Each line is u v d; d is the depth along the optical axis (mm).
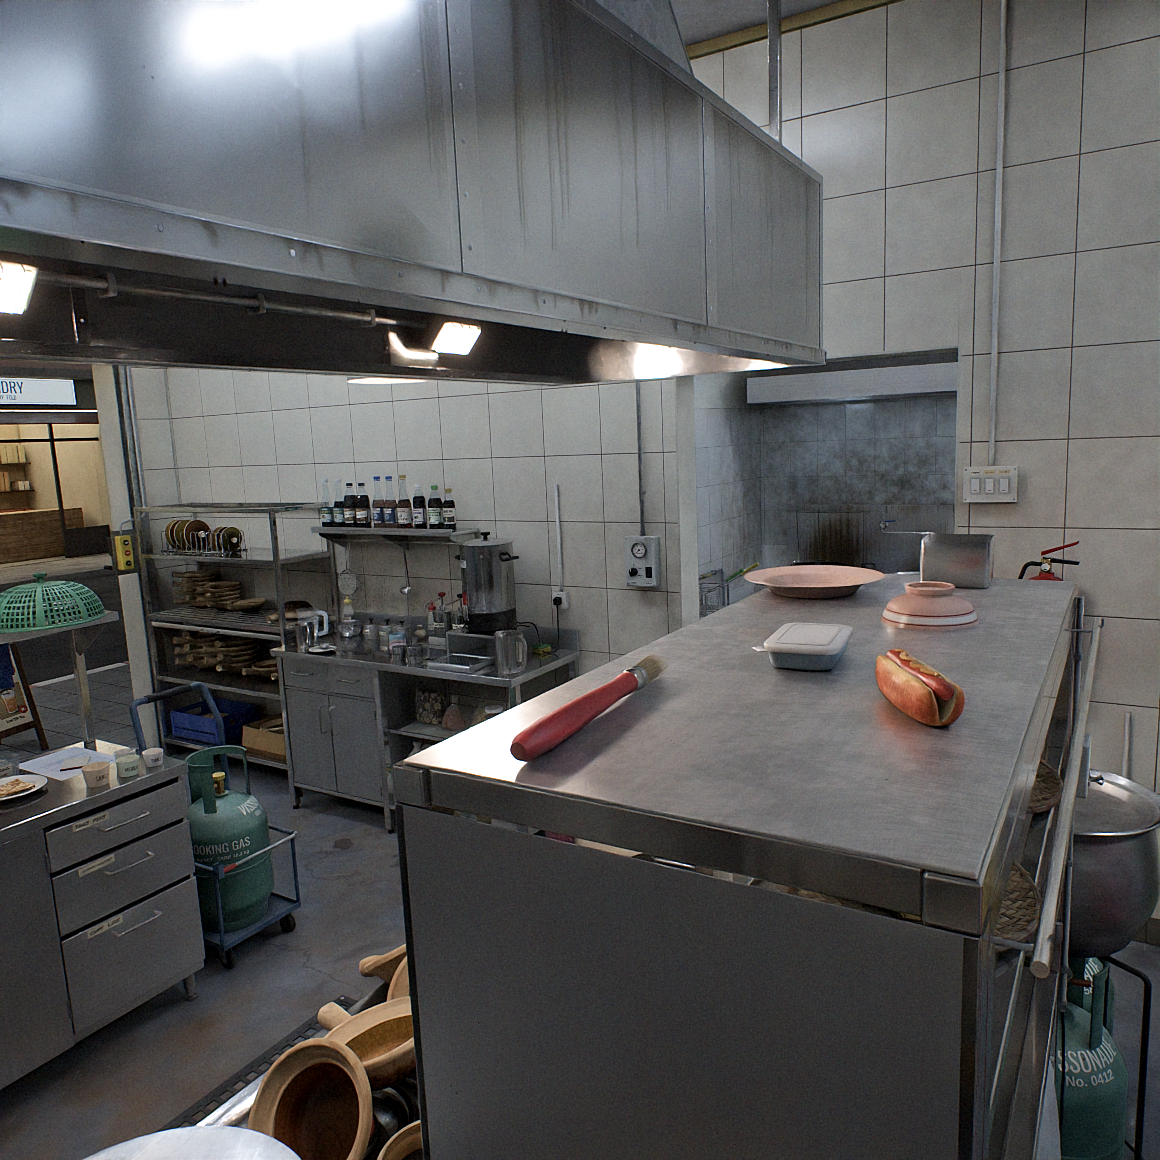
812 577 1714
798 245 2018
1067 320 2963
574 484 4058
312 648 4411
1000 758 791
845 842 644
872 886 634
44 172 629
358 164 878
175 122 711
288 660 4480
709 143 1582
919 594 1327
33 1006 2552
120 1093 2616
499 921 816
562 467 4077
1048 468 3060
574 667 4155
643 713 964
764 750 836
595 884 752
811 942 657
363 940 3373
